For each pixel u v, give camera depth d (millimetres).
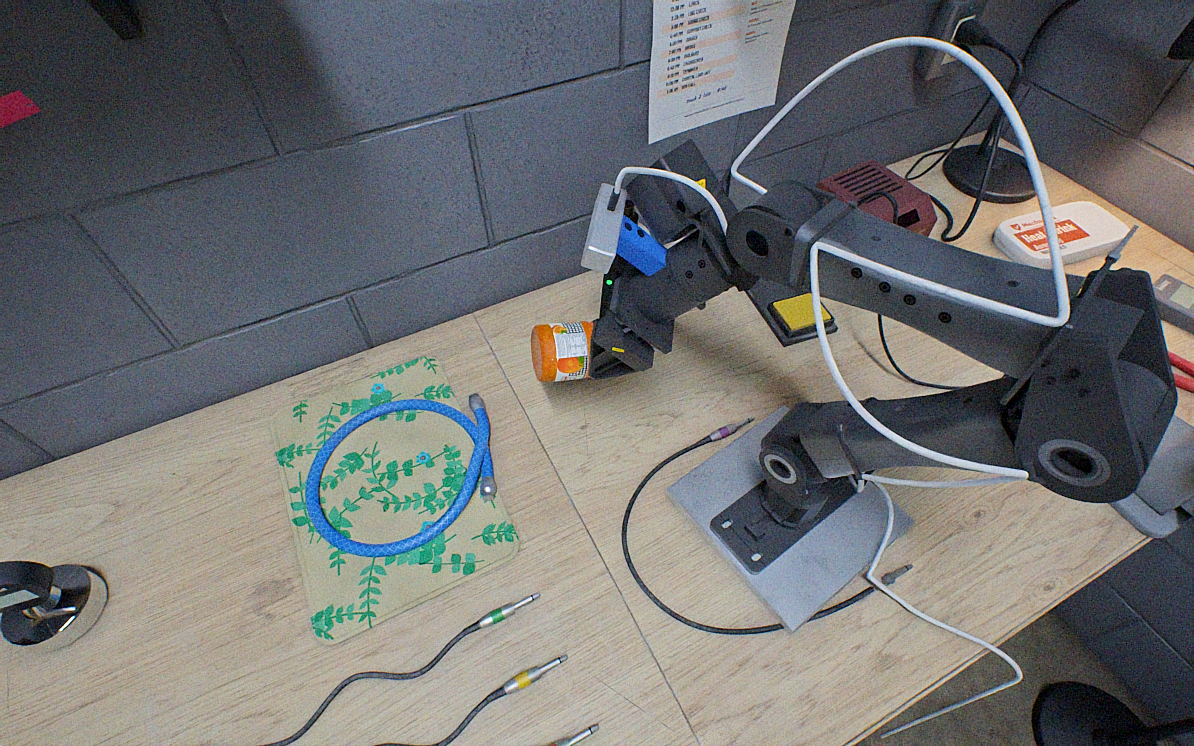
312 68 601
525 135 762
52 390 711
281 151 642
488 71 684
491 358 875
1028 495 739
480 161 759
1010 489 744
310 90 614
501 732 588
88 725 594
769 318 904
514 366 866
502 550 696
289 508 730
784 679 616
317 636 640
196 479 758
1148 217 1047
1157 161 1007
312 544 702
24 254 599
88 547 704
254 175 646
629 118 817
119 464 771
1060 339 336
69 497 744
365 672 617
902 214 923
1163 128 984
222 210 656
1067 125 1107
